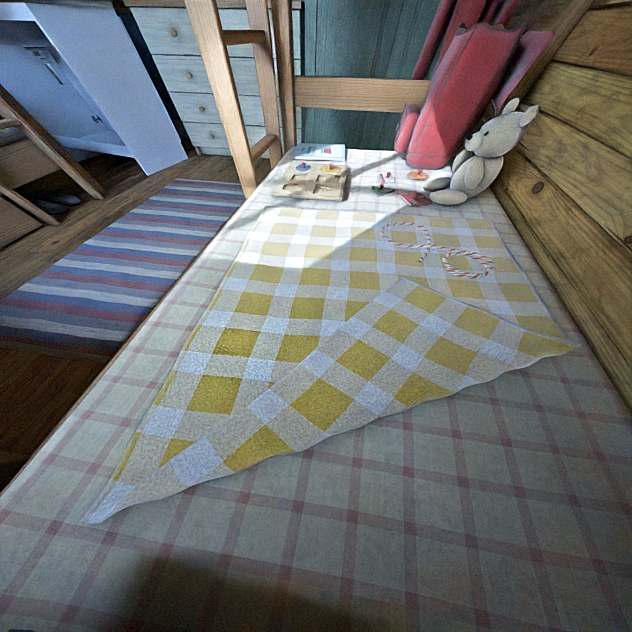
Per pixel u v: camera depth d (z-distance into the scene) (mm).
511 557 205
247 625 183
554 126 571
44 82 1415
